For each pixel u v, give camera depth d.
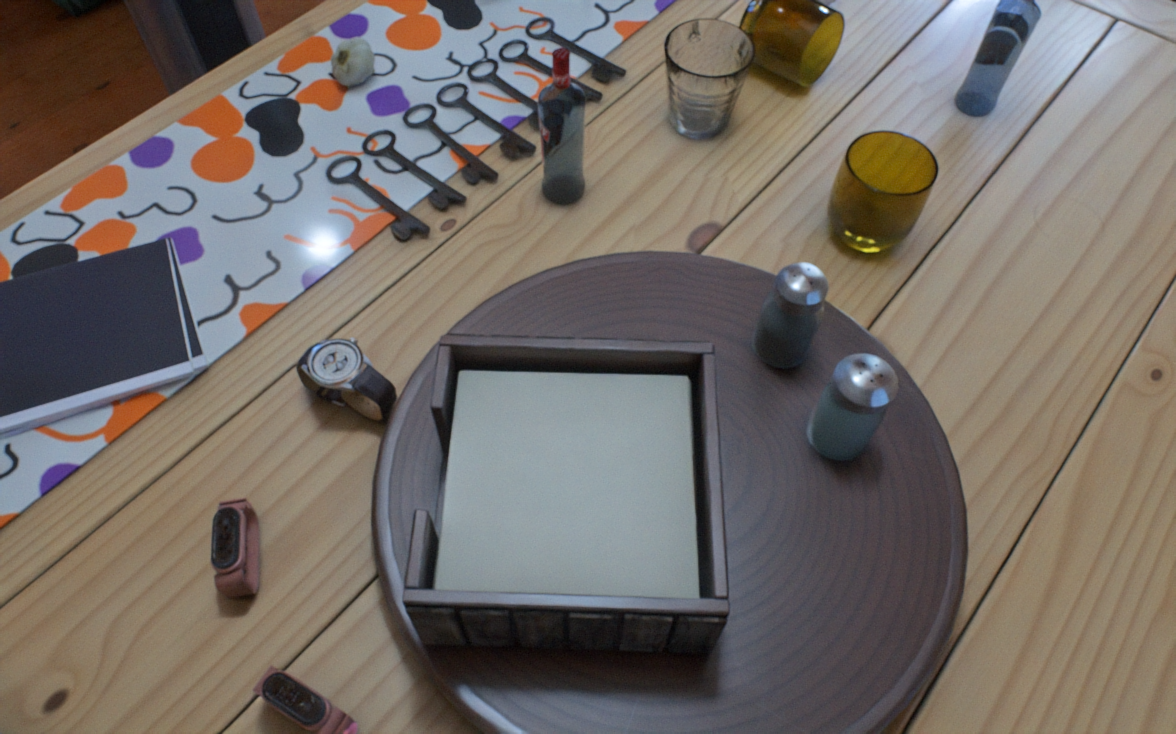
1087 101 0.902
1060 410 0.704
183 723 0.571
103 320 0.720
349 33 0.946
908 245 0.796
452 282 0.769
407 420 0.651
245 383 0.711
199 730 0.569
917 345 0.737
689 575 0.530
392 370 0.719
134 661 0.592
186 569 0.627
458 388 0.600
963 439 0.689
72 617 0.608
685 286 0.721
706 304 0.711
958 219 0.815
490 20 0.960
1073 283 0.774
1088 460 0.680
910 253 0.791
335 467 0.671
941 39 0.954
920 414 0.657
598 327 0.698
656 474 0.566
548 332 0.695
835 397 0.585
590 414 0.590
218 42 1.610
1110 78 0.922
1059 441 0.689
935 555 0.598
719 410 0.658
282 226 0.798
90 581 0.622
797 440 0.645
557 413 0.590
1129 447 0.686
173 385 0.706
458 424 0.585
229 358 0.724
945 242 0.798
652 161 0.851
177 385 0.706
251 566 0.626
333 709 0.542
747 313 0.706
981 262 0.786
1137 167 0.852
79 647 0.597
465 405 0.593
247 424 0.691
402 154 0.836
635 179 0.838
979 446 0.686
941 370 0.723
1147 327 0.750
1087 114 0.892
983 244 0.797
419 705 0.578
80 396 0.684
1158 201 0.828
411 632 0.566
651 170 0.844
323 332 0.739
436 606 0.502
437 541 0.563
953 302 0.761
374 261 0.781
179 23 1.528
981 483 0.668
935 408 0.704
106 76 2.043
